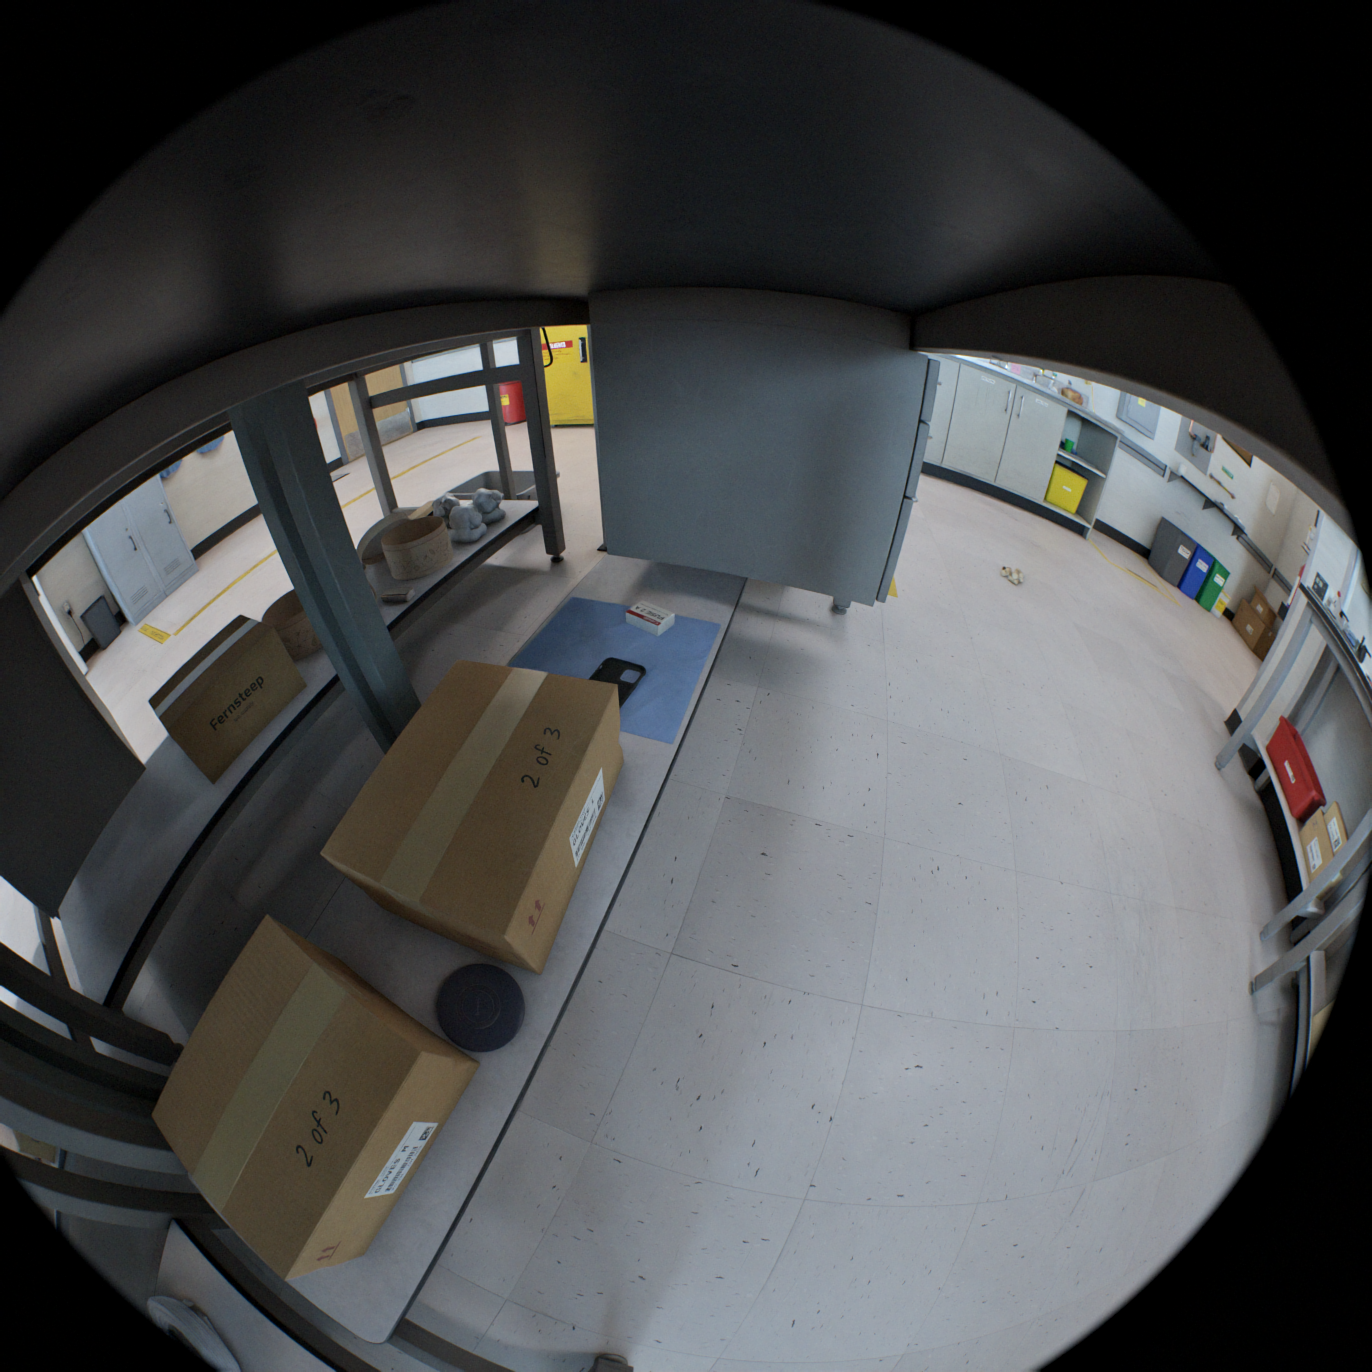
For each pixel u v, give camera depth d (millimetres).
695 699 706
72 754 392
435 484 2275
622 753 615
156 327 70
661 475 725
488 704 517
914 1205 321
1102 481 1632
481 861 385
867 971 589
